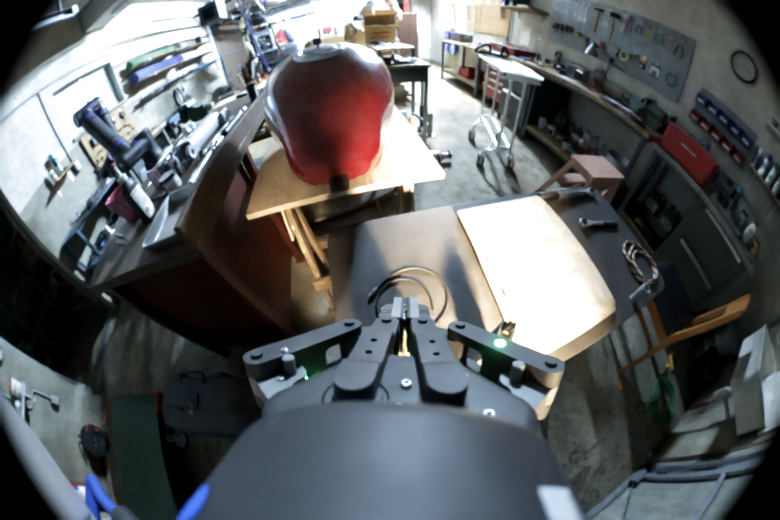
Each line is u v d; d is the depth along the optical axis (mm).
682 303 599
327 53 522
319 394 64
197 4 1873
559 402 880
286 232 1253
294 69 525
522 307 439
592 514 406
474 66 3541
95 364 905
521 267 493
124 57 926
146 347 1090
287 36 4522
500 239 541
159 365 1027
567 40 1509
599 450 662
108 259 437
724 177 487
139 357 1036
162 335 1158
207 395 648
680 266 862
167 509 340
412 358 86
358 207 1688
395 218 627
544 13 1498
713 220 527
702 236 646
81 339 1009
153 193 620
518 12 1881
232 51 3863
